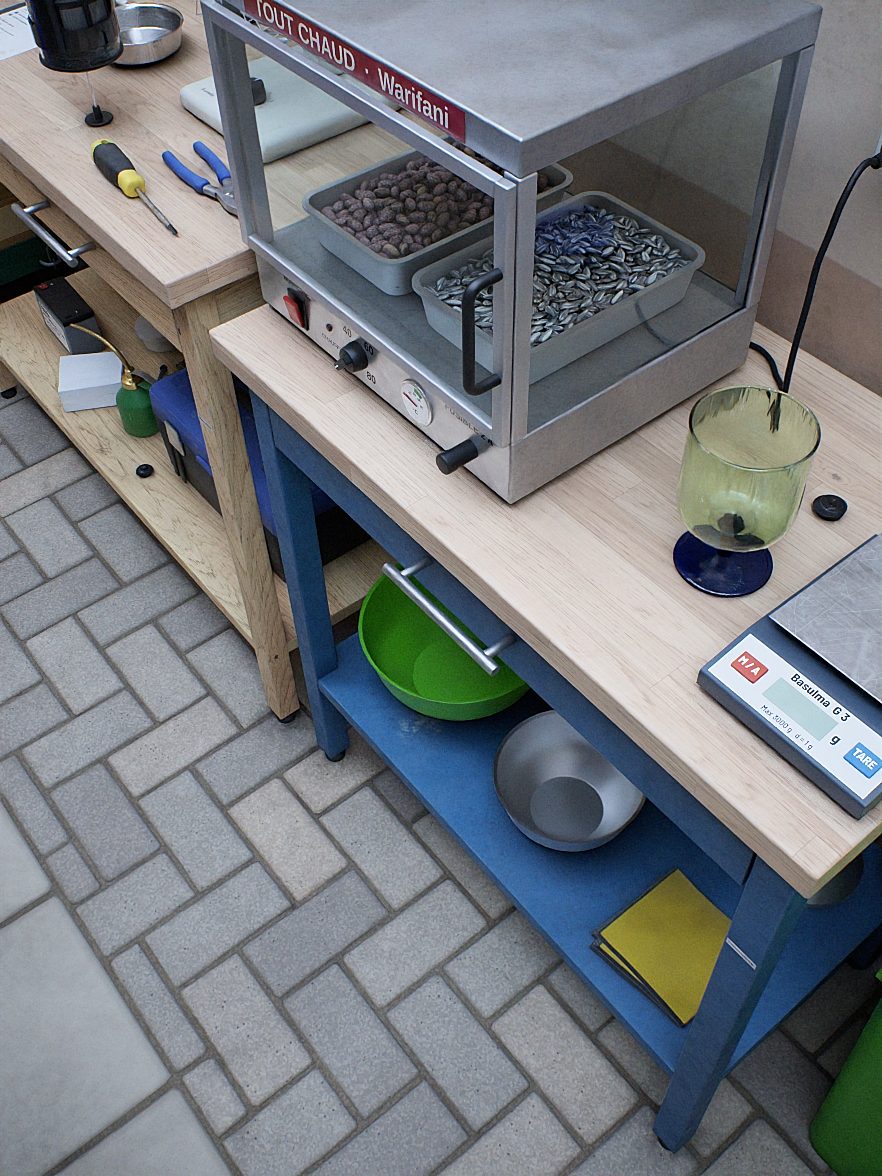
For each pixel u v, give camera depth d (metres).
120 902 1.733
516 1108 1.529
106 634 2.073
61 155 1.412
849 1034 1.580
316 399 1.175
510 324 0.898
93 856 1.785
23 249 2.513
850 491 1.070
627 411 1.087
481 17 0.914
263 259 1.219
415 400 1.091
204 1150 1.503
